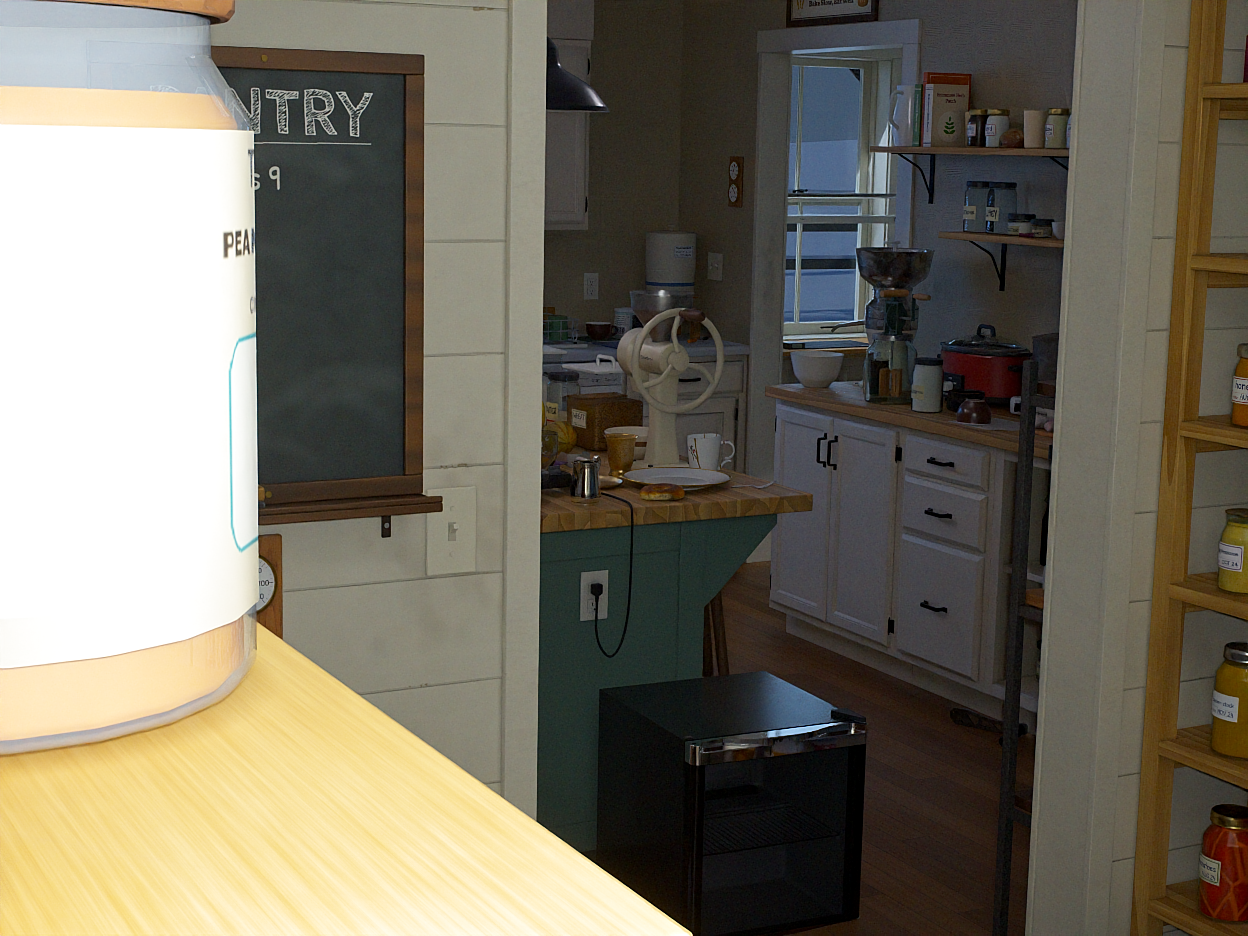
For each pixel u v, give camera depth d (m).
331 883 0.238
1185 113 3.026
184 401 0.287
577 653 4.512
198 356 0.290
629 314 8.223
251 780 0.276
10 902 0.230
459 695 2.597
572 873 0.243
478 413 2.546
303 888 0.236
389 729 0.301
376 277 2.441
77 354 0.273
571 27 7.845
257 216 2.357
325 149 2.384
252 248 0.307
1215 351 3.143
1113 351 3.052
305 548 2.463
